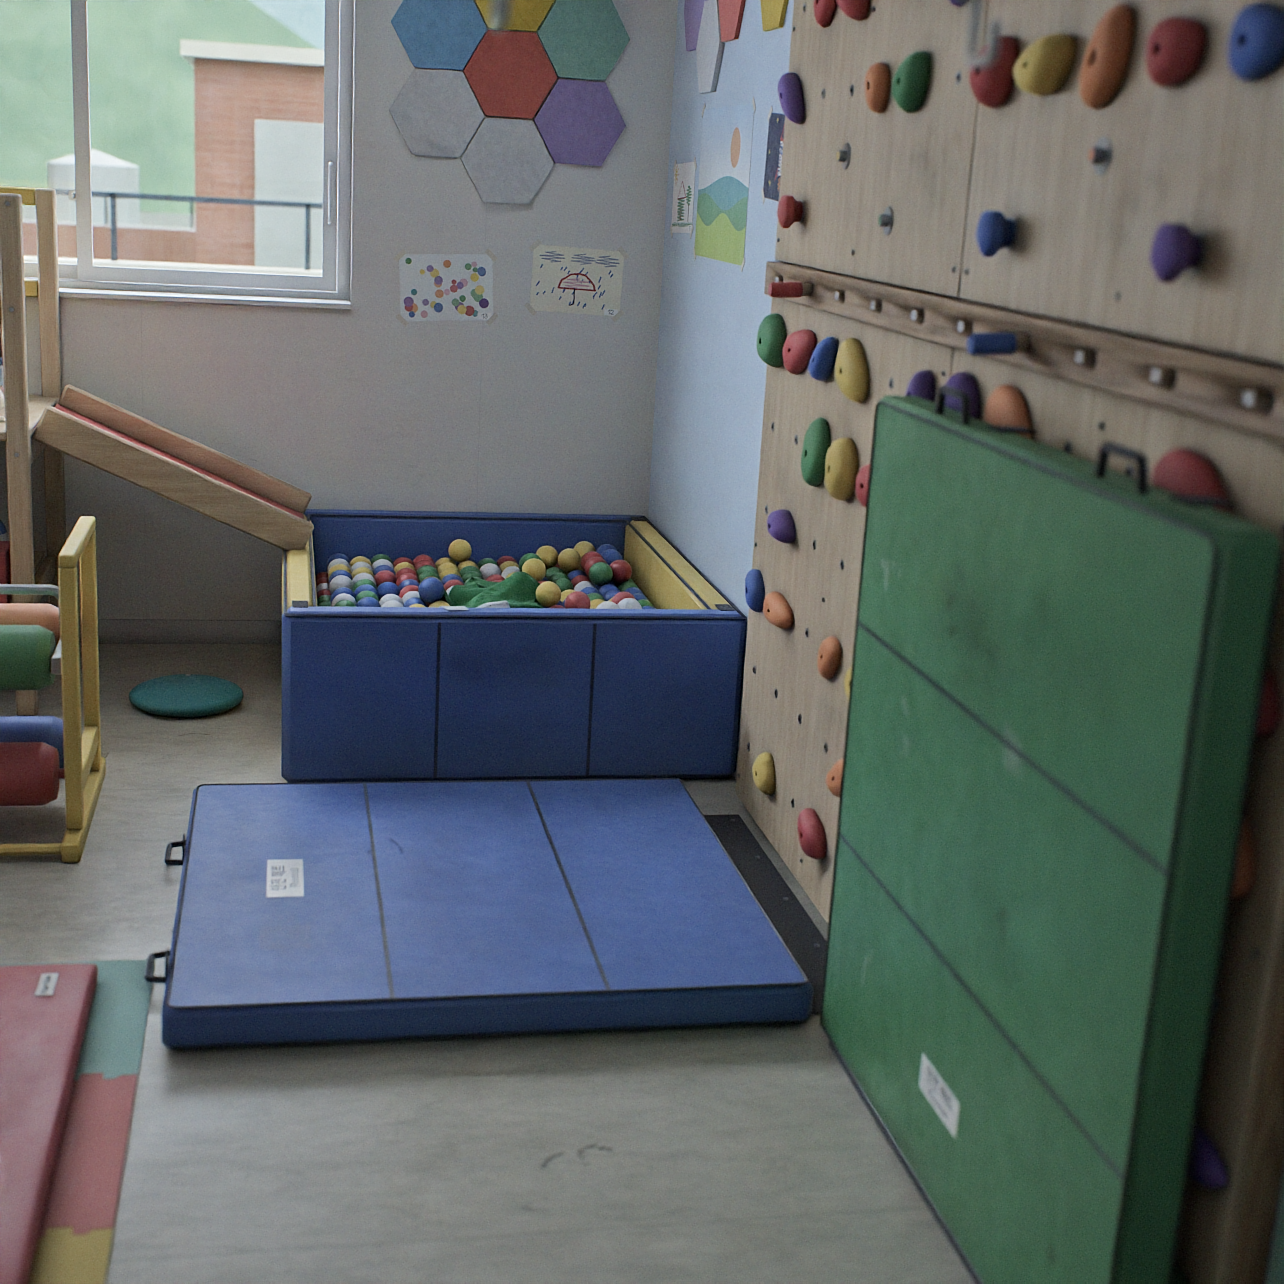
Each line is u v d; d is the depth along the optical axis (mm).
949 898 2686
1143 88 2369
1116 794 2150
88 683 4296
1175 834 2005
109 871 3883
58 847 3917
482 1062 3149
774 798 4132
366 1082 3057
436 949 3388
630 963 3377
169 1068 3064
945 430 2709
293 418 5599
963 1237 2626
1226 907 2047
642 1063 3179
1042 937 2357
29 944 3506
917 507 2827
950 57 3056
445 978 3269
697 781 4691
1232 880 2037
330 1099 2994
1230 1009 2144
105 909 3688
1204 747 1974
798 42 3961
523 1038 3245
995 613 2516
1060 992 2302
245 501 4988
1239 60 2075
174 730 4853
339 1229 2632
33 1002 3143
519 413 5738
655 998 3267
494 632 4464
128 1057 3073
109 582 5620
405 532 5666
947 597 2698
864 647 3082
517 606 5002
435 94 5413
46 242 5255
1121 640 2138
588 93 5499
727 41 4865
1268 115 2068
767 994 3312
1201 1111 2211
